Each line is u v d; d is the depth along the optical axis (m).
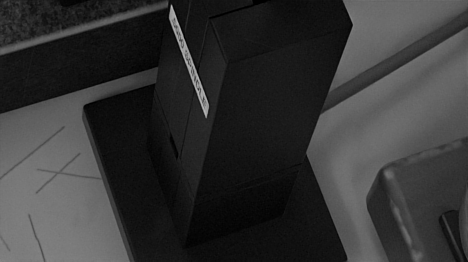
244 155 0.518
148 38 0.592
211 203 0.545
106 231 0.589
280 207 0.580
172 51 0.511
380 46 0.648
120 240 0.588
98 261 0.583
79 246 0.584
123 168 0.589
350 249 0.602
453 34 0.641
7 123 0.604
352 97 0.635
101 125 0.596
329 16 0.462
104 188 0.597
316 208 0.595
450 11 0.663
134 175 0.589
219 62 0.456
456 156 0.577
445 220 0.557
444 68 0.648
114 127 0.597
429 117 0.636
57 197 0.592
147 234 0.578
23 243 0.581
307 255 0.585
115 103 0.602
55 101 0.611
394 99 0.637
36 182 0.594
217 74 0.462
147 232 0.578
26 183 0.593
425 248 0.557
